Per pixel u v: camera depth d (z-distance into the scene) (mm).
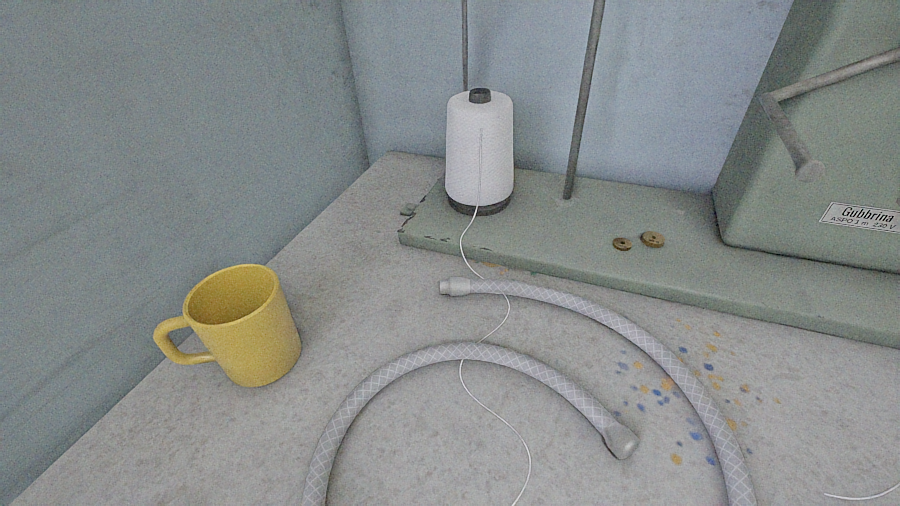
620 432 325
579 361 404
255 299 417
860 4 329
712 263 474
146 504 318
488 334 432
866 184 402
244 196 546
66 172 356
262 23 519
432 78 675
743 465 309
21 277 342
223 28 469
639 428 350
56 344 375
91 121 366
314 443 350
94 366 410
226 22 471
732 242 486
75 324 386
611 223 541
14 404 354
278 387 393
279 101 571
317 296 487
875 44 340
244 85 511
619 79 579
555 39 577
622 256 490
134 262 427
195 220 484
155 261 448
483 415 364
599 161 661
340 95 698
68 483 332
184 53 433
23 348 352
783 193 433
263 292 411
